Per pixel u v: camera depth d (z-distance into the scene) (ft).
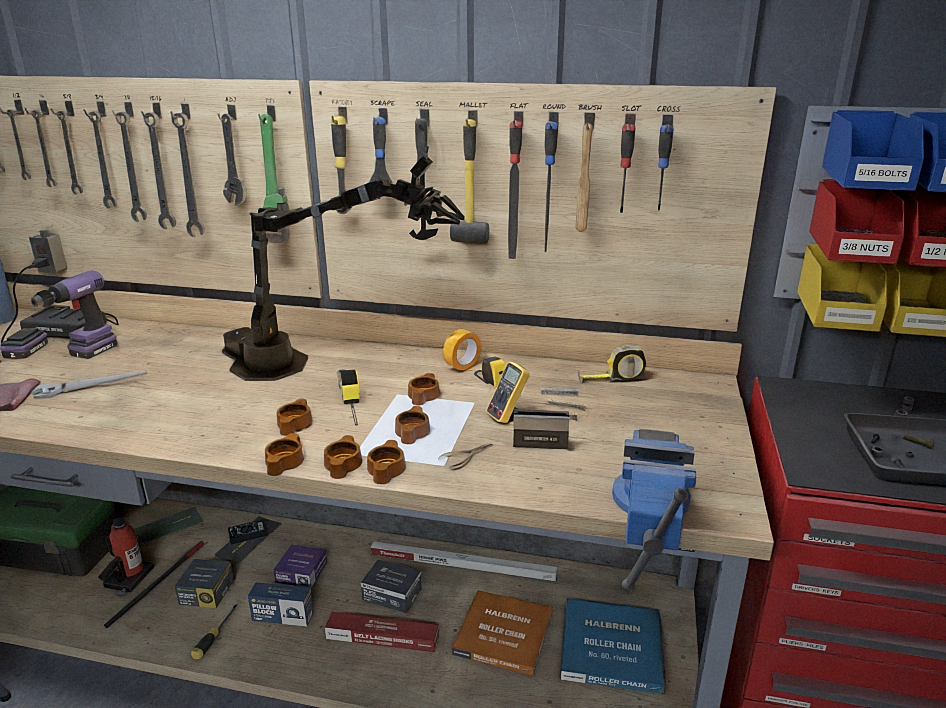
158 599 7.222
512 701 6.125
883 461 5.175
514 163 5.967
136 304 7.649
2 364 6.708
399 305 7.064
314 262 6.954
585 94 5.775
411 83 6.047
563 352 6.762
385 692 6.209
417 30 5.983
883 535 4.738
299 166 6.580
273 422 5.716
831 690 5.369
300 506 8.410
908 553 4.855
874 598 5.058
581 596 7.253
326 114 6.322
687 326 6.380
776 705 5.661
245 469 5.109
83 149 7.012
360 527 8.335
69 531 7.292
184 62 6.550
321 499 5.227
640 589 7.342
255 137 6.560
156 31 6.489
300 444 5.197
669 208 5.995
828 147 5.471
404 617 6.998
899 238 5.015
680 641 6.720
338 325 7.194
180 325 7.577
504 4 5.753
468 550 7.892
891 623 5.112
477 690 6.227
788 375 6.435
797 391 6.187
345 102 6.240
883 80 5.385
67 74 6.861
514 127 5.799
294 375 6.486
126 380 6.401
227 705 6.741
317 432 5.574
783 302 6.230
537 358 6.811
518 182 6.038
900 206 5.099
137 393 6.172
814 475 5.029
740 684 5.856
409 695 6.181
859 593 5.069
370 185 5.722
